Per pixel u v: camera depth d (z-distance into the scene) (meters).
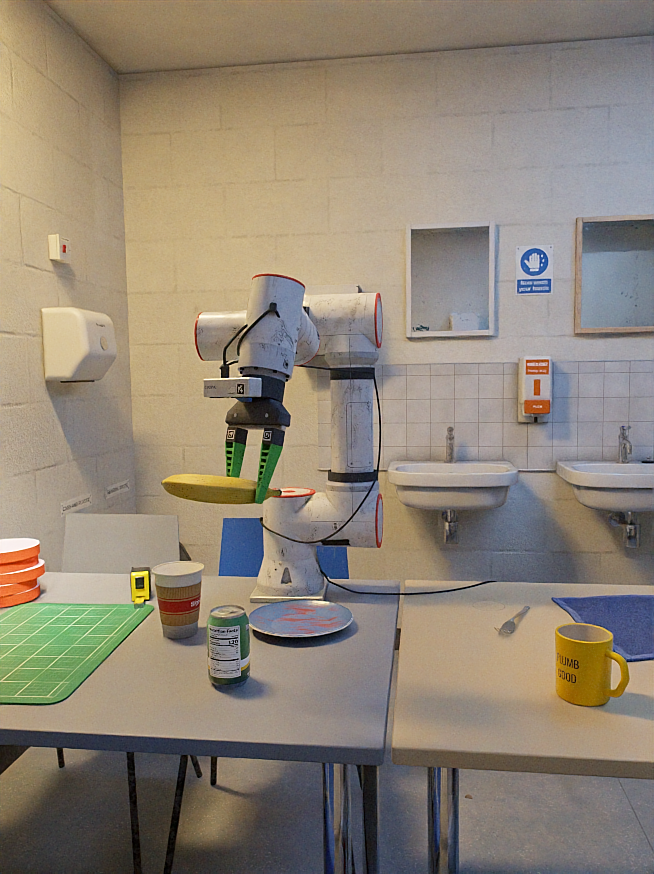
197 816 1.955
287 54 2.865
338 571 1.999
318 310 1.460
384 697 1.050
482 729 0.952
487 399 2.951
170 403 3.139
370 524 1.461
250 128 2.983
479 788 2.067
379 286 2.974
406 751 0.908
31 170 2.356
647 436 2.882
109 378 2.938
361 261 2.974
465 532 3.022
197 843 1.842
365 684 1.095
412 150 2.907
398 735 0.939
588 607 1.425
